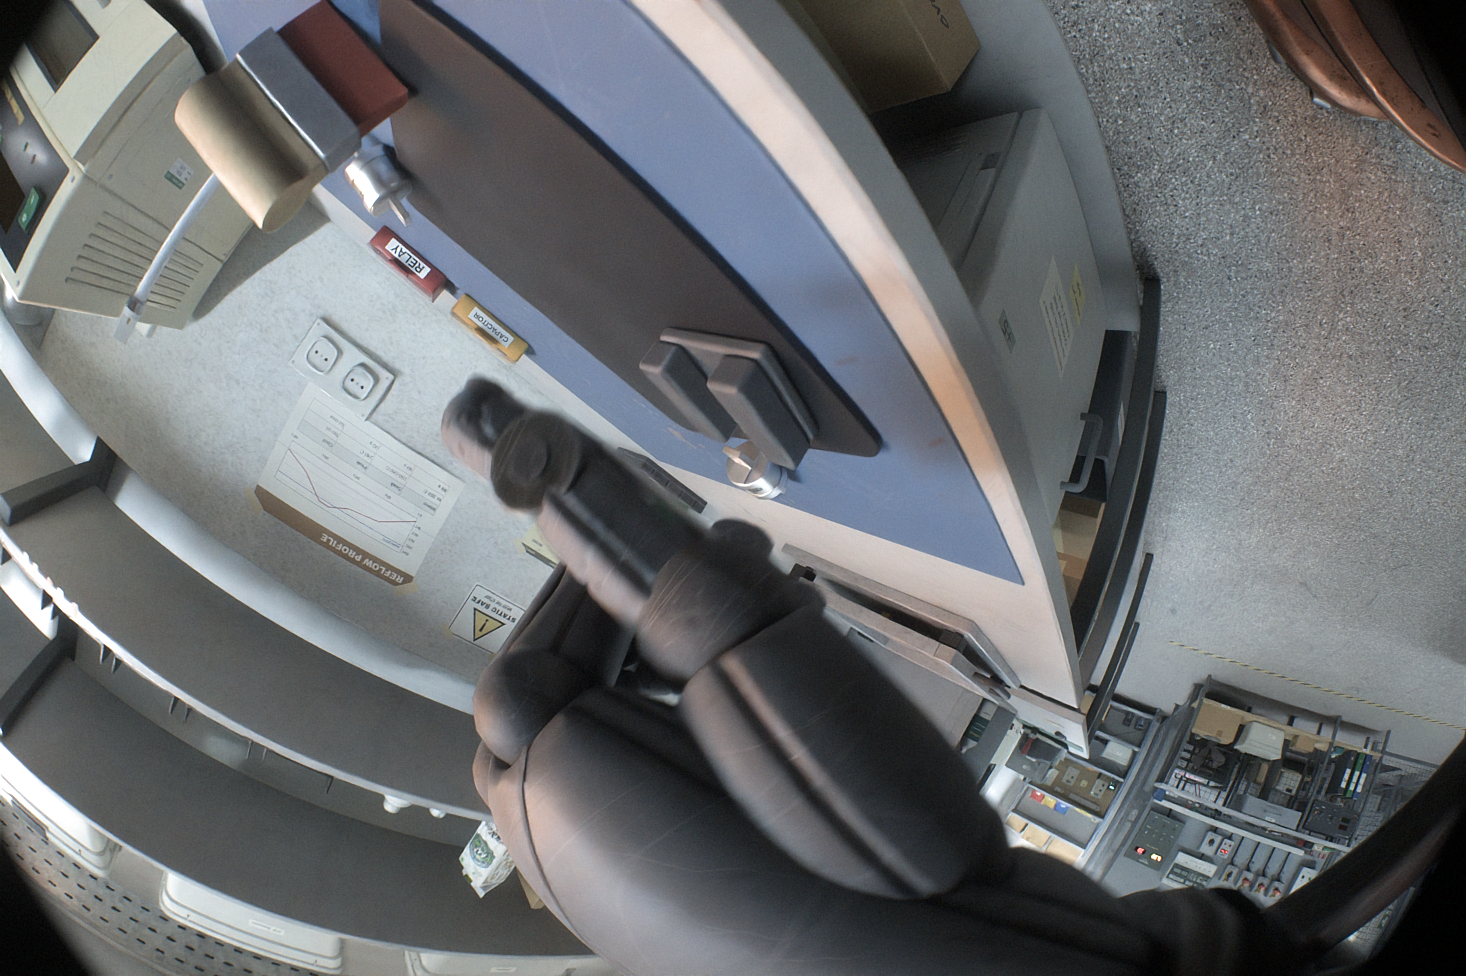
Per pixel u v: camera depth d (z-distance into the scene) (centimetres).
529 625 5.4
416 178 19.6
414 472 63.2
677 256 14.9
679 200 12.8
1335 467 56.5
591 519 5.2
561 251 19.3
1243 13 17.9
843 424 19.4
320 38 8.7
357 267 53.0
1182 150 46.6
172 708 27.1
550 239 18.8
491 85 10.5
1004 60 48.7
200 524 42.7
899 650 73.1
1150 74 40.1
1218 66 29.0
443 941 46.3
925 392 14.6
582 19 7.7
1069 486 62.4
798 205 10.6
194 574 42.2
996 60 49.5
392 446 60.7
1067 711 73.9
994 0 40.5
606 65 8.9
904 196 10.4
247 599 53.0
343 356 53.6
